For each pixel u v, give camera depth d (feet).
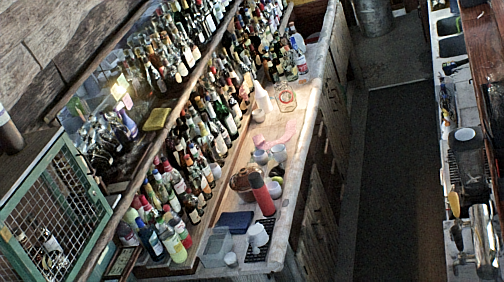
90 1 10.327
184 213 10.680
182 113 12.299
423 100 17.189
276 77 14.230
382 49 20.797
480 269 6.383
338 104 14.701
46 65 8.960
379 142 16.238
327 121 14.076
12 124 7.484
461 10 12.857
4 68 8.149
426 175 14.418
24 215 7.898
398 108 17.303
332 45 15.517
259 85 13.065
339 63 15.985
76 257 7.698
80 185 8.579
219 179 11.374
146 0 12.049
